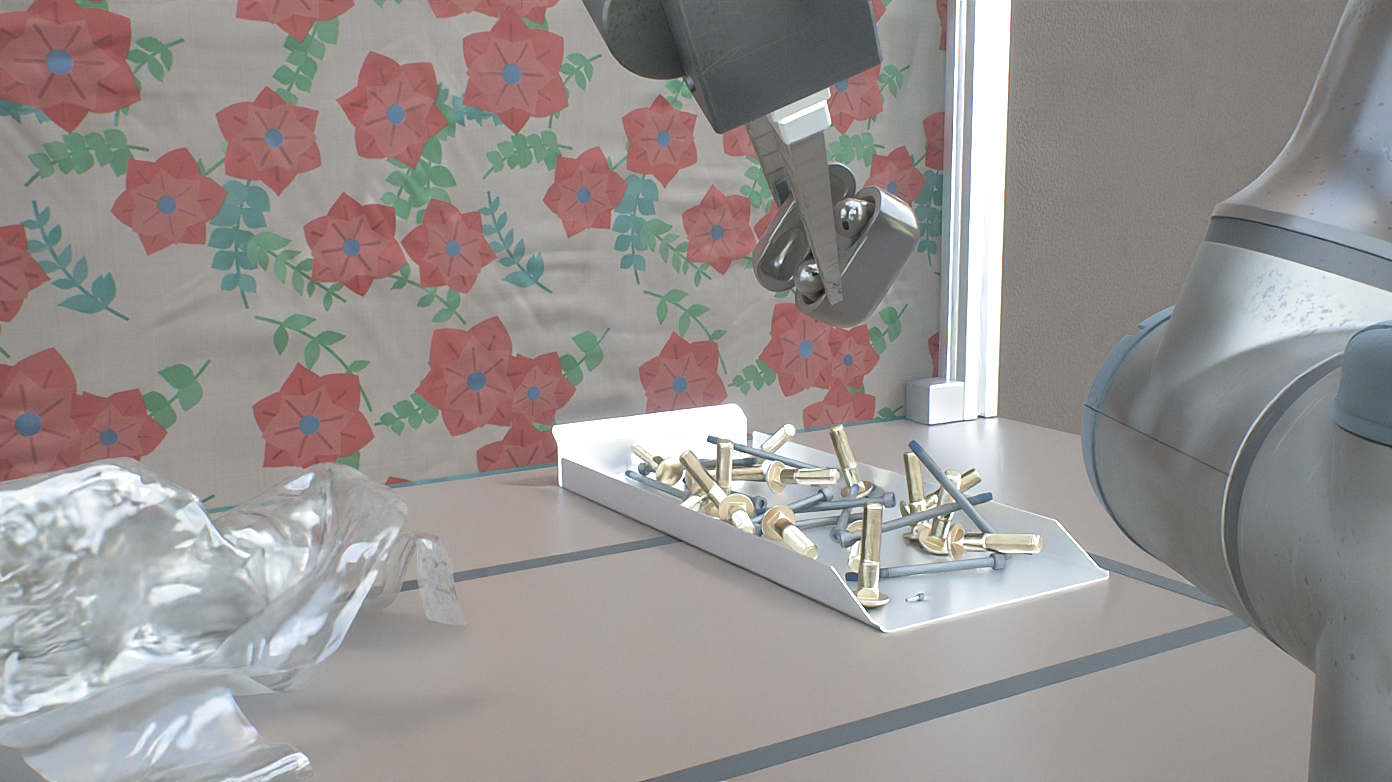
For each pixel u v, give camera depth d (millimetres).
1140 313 1512
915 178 1227
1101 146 1443
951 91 1222
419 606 748
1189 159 1519
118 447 903
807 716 601
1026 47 1367
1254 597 340
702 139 1105
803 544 823
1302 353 355
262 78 918
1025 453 1116
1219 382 374
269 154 927
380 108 963
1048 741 575
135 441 908
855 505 892
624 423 1045
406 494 990
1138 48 1452
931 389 1223
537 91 1024
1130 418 414
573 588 777
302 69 931
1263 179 398
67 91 857
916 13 1201
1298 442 324
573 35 1033
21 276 858
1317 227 368
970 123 1205
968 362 1239
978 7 1186
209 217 913
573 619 726
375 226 973
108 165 876
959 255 1246
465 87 994
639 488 907
